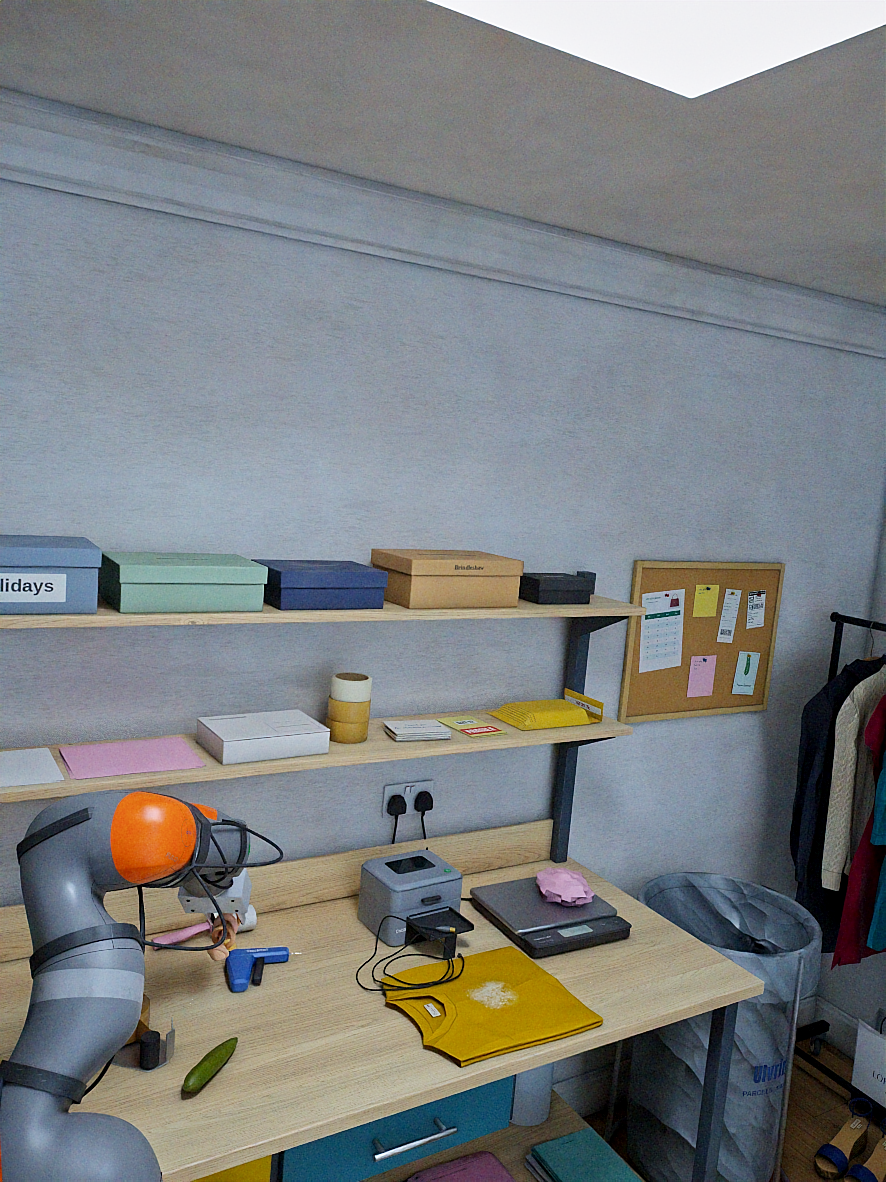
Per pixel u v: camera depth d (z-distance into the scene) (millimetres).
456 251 2292
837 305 2919
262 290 2091
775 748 3242
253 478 2147
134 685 2081
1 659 1934
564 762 2686
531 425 2515
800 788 2984
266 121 1742
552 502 2591
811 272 2600
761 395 2941
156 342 1993
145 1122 1571
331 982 2023
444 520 2423
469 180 2003
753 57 1231
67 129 1781
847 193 1884
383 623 2378
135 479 2014
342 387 2223
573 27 1188
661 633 2862
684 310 2709
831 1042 3513
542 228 2308
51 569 1722
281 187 2023
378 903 2219
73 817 1284
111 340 1947
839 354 3096
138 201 1921
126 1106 1605
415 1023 1903
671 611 2869
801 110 1488
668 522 2824
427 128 1707
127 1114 1586
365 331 2231
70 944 1197
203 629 2142
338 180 2027
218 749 1972
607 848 2905
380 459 2303
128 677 2072
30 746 1972
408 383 2310
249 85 1573
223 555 2054
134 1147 1118
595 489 2661
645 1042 2689
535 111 1582
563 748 2690
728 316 2788
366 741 2192
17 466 1893
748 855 3257
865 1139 2953
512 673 2612
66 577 1736
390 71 1466
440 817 2562
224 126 1789
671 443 2781
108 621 1763
